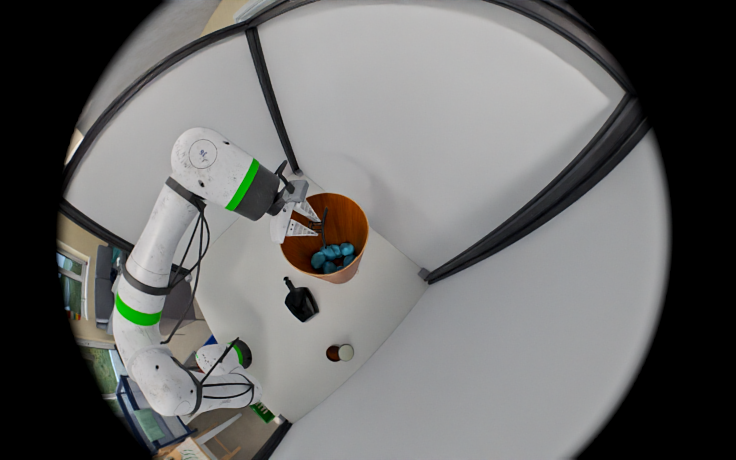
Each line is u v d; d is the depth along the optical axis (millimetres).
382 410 222
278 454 219
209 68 283
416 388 217
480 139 239
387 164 472
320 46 268
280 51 335
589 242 88
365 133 436
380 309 715
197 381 163
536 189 209
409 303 727
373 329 677
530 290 160
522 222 240
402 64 221
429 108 264
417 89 248
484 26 88
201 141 148
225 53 282
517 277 207
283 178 220
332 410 369
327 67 318
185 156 136
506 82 135
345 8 156
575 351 51
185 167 143
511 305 180
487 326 200
